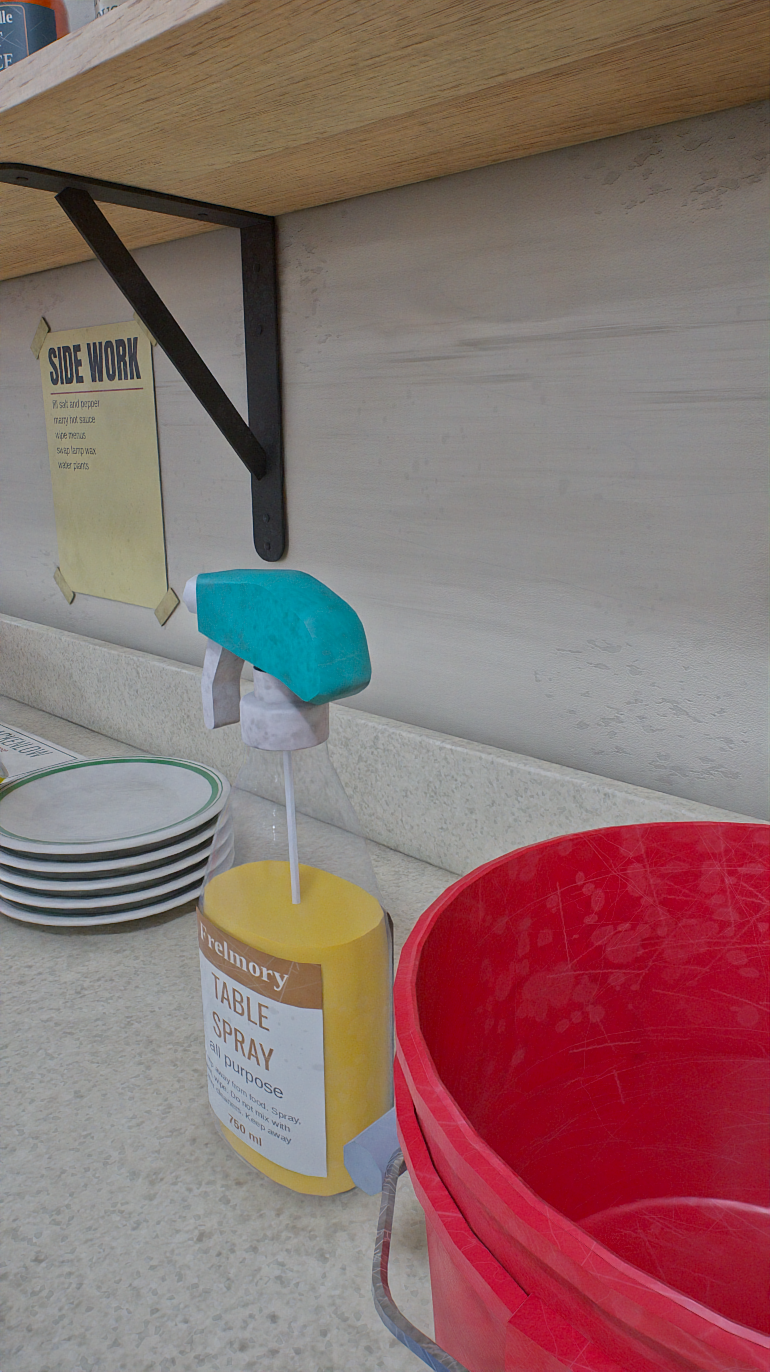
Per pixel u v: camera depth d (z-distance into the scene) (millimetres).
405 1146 208
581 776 600
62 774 708
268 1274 360
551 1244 156
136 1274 360
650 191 532
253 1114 393
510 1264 174
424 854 701
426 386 669
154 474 914
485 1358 193
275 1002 368
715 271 517
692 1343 140
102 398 950
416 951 241
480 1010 289
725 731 566
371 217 672
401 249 660
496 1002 297
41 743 916
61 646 1025
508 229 599
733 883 322
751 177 495
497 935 293
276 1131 386
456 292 636
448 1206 190
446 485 674
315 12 377
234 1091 400
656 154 526
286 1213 388
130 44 412
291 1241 375
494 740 691
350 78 447
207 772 703
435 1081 193
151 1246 373
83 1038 501
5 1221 385
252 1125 396
